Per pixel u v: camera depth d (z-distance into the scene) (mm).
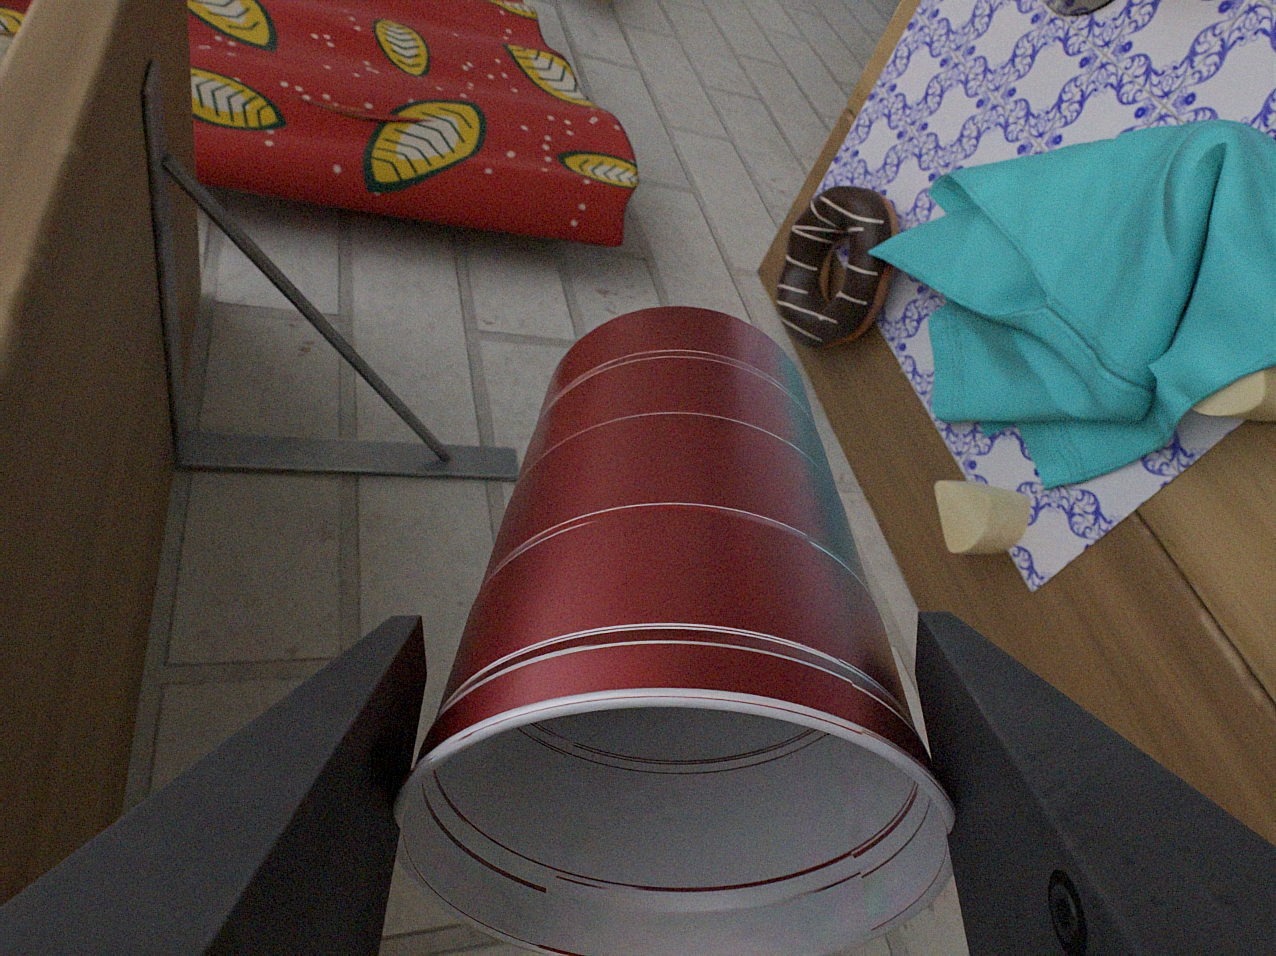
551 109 609
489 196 547
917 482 503
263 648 357
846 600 135
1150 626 365
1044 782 95
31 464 171
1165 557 362
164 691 332
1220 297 307
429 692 369
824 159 608
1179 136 340
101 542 242
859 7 1338
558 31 880
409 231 576
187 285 410
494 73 623
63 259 187
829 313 535
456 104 570
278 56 540
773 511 143
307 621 371
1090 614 392
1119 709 377
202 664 344
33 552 175
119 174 241
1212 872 81
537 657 118
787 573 131
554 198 566
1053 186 395
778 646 116
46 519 184
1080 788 94
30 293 166
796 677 113
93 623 236
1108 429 384
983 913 110
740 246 715
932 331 476
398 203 524
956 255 441
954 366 462
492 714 114
